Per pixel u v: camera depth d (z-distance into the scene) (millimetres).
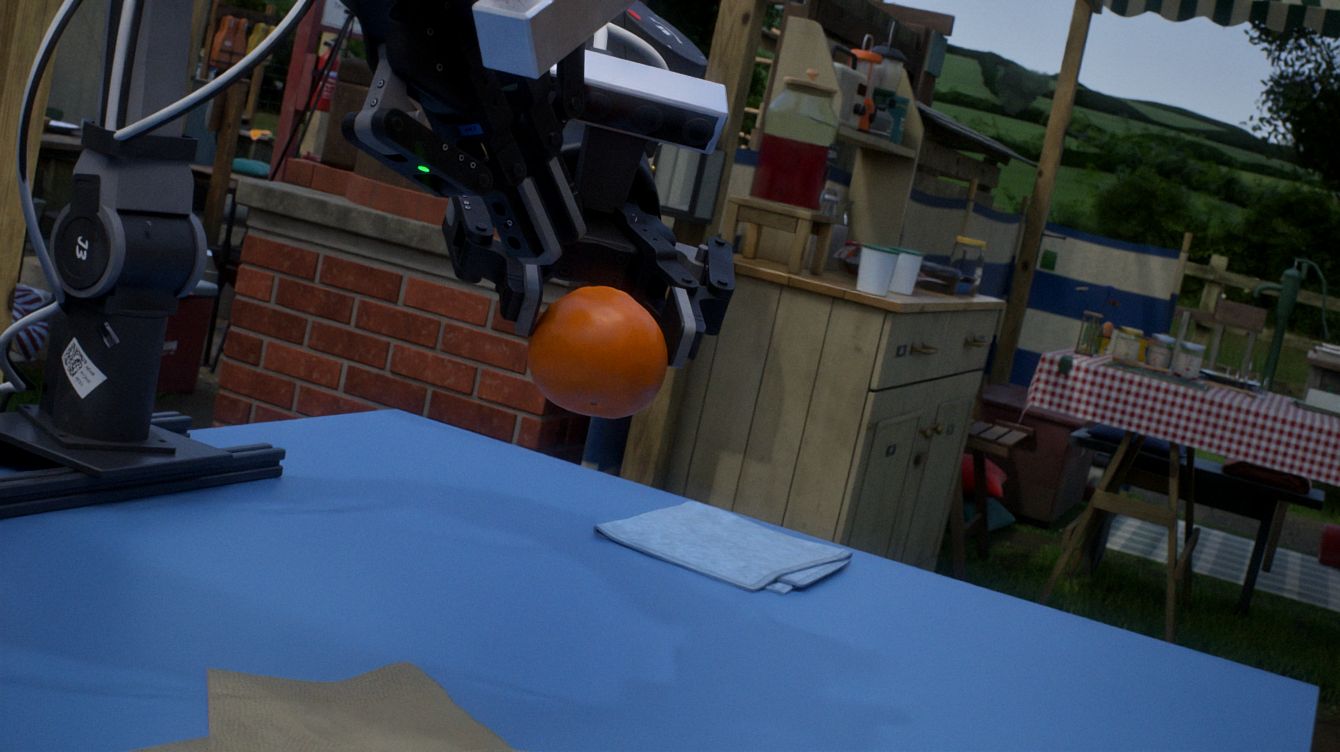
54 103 8428
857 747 851
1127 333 4677
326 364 3655
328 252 3643
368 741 713
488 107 620
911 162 4436
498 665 860
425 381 3558
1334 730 4024
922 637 1096
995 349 7227
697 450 3529
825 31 4564
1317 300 11567
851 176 4555
